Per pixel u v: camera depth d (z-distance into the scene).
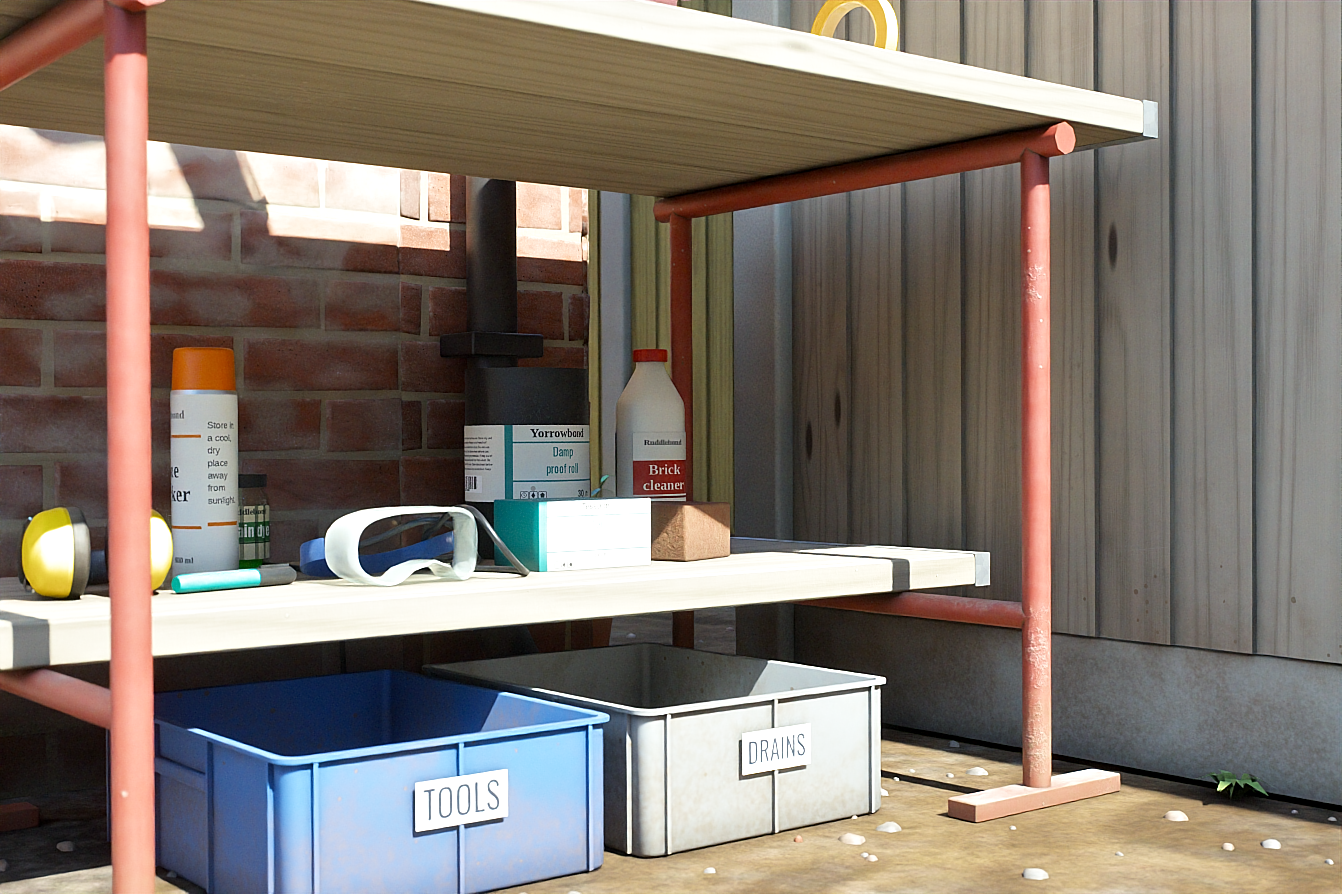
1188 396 1.886
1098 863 1.517
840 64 1.522
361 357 2.089
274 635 1.422
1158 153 1.907
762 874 1.485
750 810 1.613
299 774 1.316
